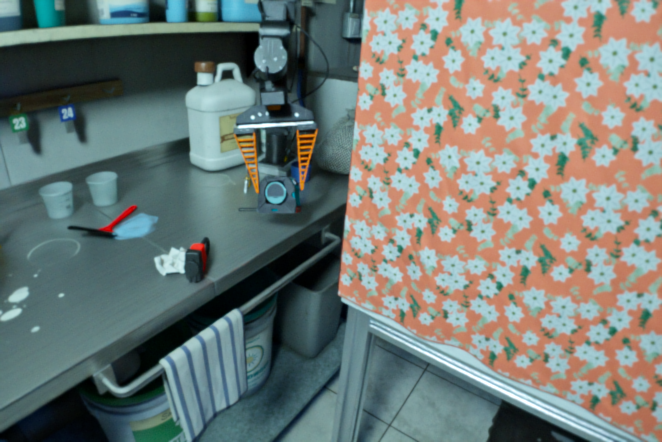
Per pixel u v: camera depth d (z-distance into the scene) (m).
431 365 1.633
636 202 0.370
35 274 0.633
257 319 1.089
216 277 0.664
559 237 0.427
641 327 0.402
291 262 1.541
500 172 0.452
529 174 0.435
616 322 0.421
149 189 0.970
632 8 0.310
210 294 0.656
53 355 0.483
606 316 0.426
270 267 1.456
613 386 0.441
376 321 0.680
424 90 0.472
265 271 1.233
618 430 0.458
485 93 0.423
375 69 0.499
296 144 1.362
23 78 0.814
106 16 0.795
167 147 1.129
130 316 0.564
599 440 0.490
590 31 0.344
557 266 0.439
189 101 1.035
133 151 1.044
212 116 1.021
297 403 1.226
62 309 0.564
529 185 0.438
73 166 0.983
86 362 0.489
